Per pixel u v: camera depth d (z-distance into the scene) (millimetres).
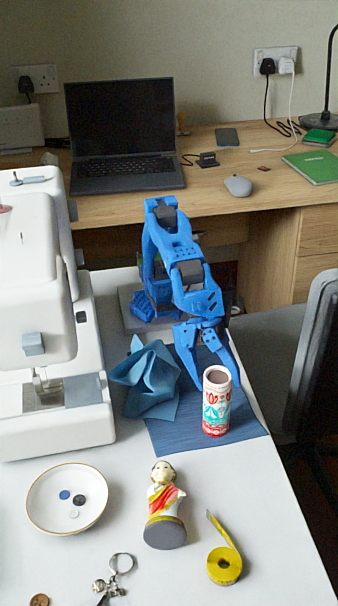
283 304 1794
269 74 1899
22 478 782
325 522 1537
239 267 2294
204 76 1901
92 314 963
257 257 2020
